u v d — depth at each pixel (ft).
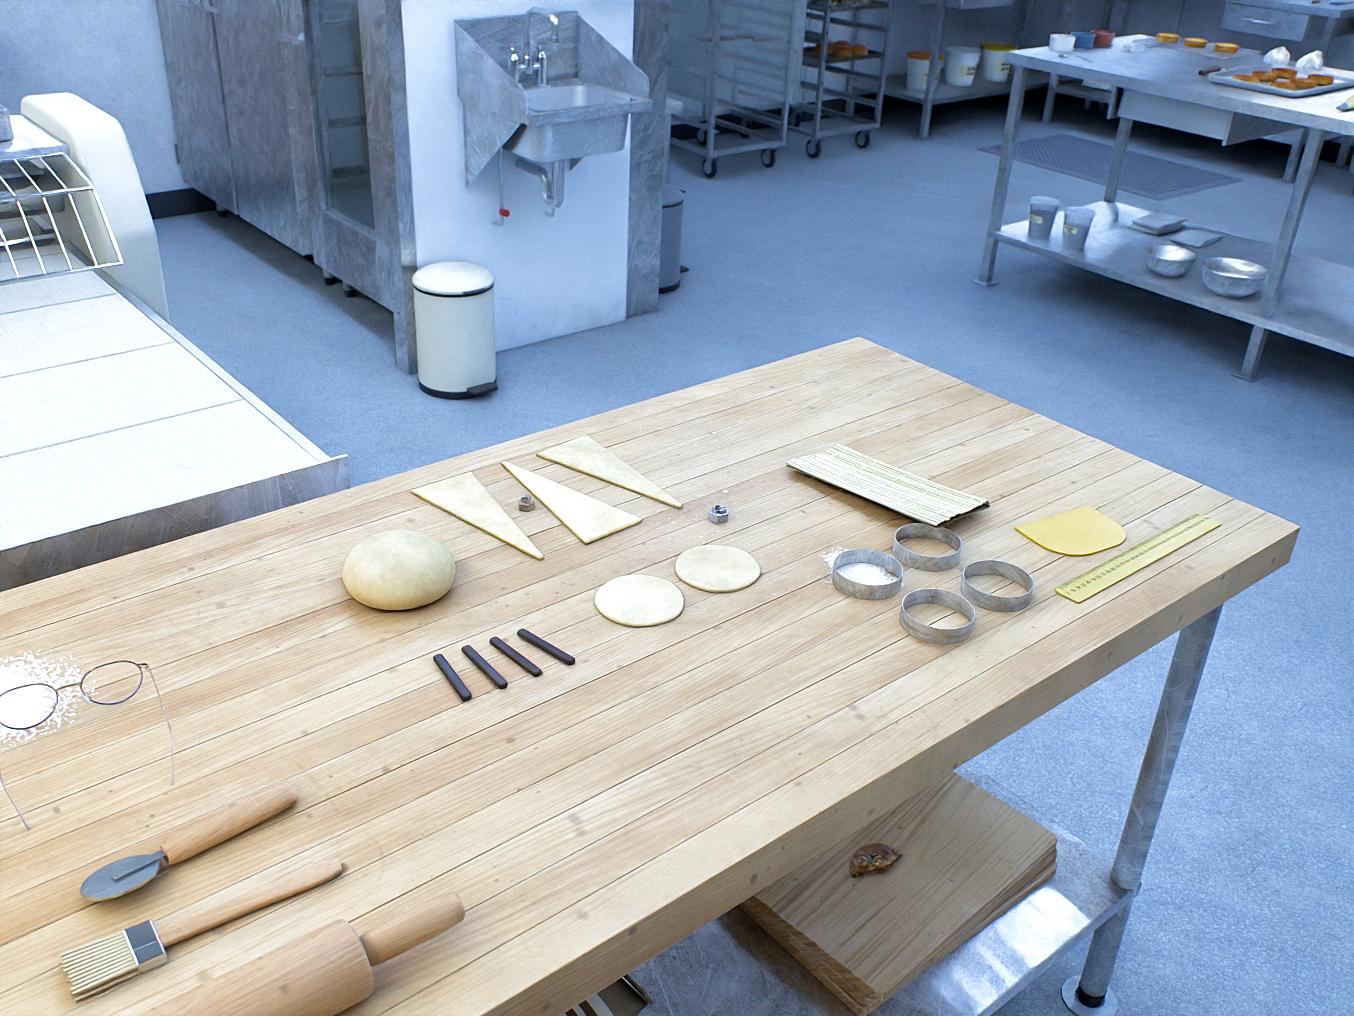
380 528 5.006
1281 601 10.366
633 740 3.953
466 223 13.251
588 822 3.632
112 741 3.842
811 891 5.956
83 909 3.281
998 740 4.297
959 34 27.029
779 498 5.368
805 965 5.779
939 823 6.395
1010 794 6.870
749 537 5.075
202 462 5.413
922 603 4.706
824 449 5.797
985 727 4.192
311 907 3.313
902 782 3.969
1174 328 15.822
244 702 4.029
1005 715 4.253
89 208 7.432
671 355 14.329
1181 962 7.045
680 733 3.992
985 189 21.228
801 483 5.495
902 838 6.290
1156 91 14.271
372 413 12.663
